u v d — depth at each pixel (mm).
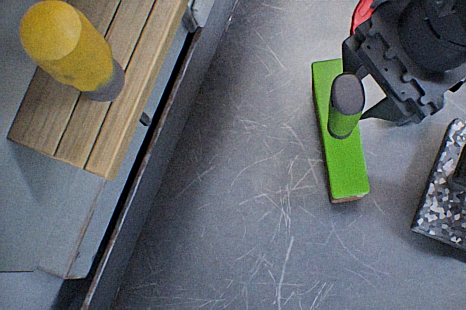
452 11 473
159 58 476
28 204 540
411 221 805
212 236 807
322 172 814
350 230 805
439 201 767
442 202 767
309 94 826
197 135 823
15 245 545
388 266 798
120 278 795
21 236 549
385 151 816
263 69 831
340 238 804
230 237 806
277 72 830
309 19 838
